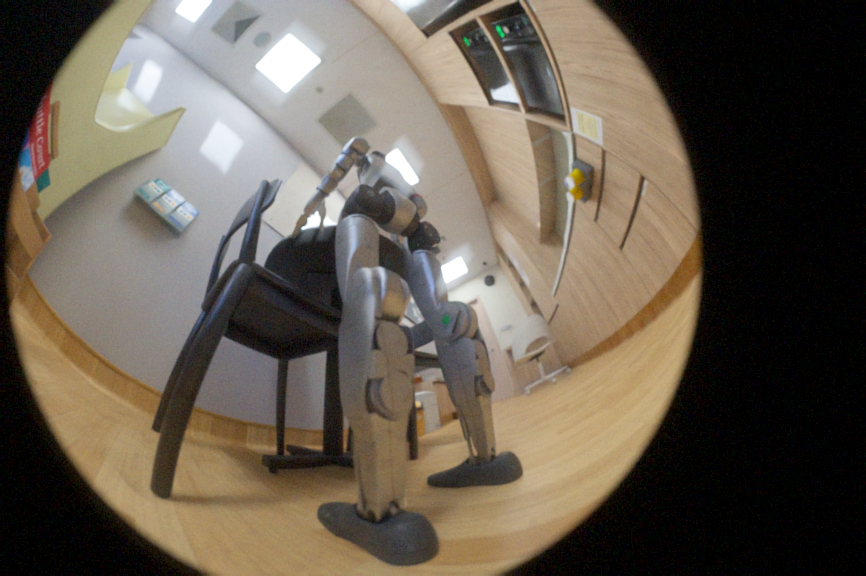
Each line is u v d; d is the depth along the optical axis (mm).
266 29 1075
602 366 329
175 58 814
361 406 171
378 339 213
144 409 253
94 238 296
